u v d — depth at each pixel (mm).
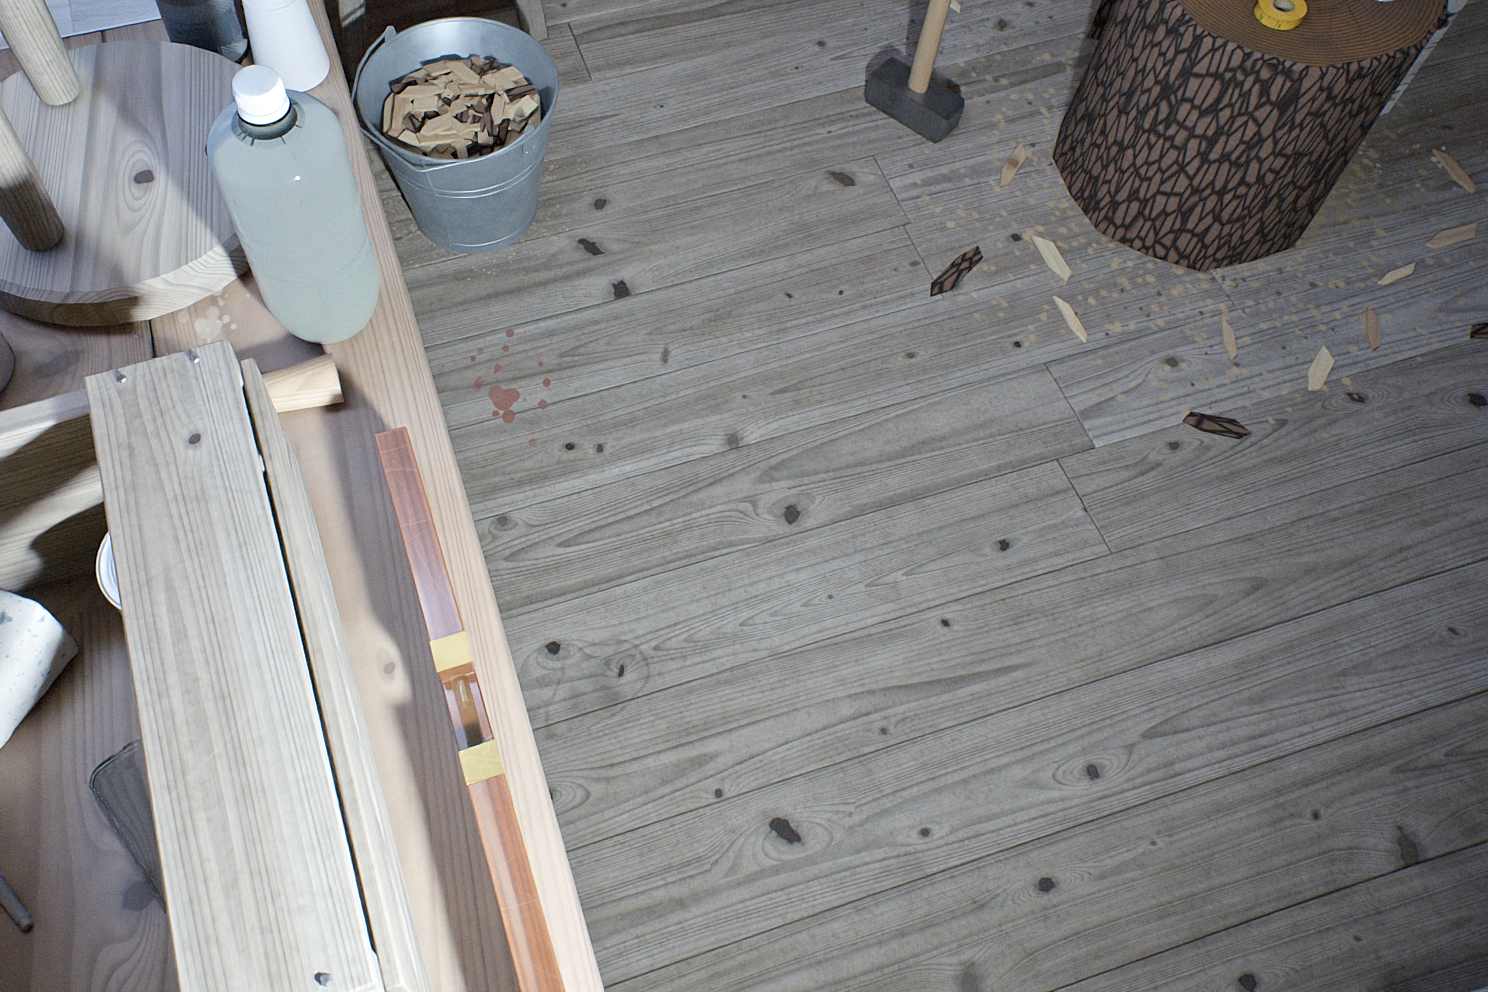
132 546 677
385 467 852
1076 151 2158
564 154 2258
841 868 1615
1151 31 1897
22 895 758
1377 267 2120
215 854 594
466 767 745
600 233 2162
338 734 647
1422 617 1796
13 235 969
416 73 2071
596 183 2222
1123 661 1760
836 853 1624
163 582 666
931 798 1661
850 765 1683
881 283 2105
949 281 2101
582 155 2256
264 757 618
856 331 2054
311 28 1077
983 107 2315
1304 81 1783
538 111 2028
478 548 875
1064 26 2425
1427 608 1803
